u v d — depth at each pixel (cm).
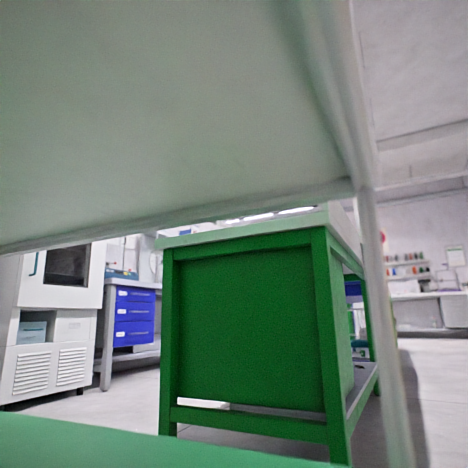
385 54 387.5
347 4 29.6
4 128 47.1
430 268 720.8
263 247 112.5
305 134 50.4
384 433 137.2
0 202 75.4
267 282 114.2
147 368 340.4
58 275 223.8
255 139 51.6
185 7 29.5
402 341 618.5
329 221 101.5
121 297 254.2
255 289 115.7
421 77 426.6
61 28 31.3
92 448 66.1
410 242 749.8
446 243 716.7
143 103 42.3
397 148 562.2
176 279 129.8
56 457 62.5
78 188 68.7
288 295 109.7
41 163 57.5
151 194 73.0
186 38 32.7
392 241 767.9
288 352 105.8
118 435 73.1
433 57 394.5
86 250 250.3
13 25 31.0
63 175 62.4
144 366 356.1
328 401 92.7
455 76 427.0
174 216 84.6
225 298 120.5
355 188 63.0
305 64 36.4
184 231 438.6
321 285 100.4
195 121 46.5
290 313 108.1
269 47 34.0
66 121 45.7
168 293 126.7
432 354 407.2
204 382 117.3
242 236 115.5
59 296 209.0
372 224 61.9
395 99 468.4
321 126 48.4
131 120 45.9
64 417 171.2
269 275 114.4
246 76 38.0
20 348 188.5
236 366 113.0
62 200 75.2
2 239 108.2
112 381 270.3
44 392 197.3
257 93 41.0
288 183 68.8
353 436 134.2
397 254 757.2
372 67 407.1
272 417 100.6
